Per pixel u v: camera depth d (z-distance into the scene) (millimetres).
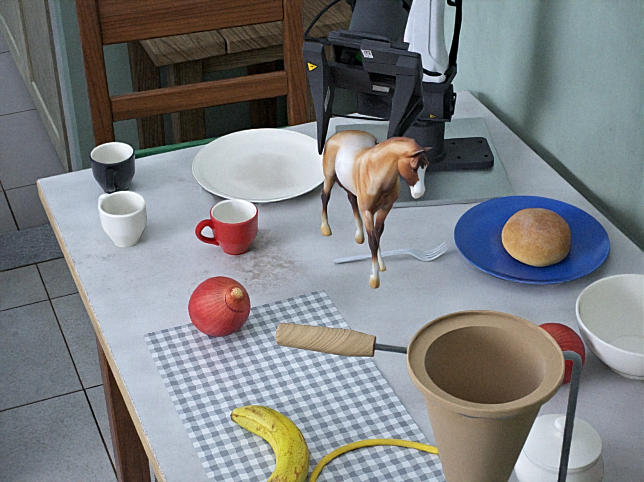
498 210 1683
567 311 1520
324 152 1308
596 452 1223
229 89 2203
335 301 1541
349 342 934
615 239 1646
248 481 1289
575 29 1707
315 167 1784
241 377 1423
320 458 1315
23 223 3064
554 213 1599
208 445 1333
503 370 976
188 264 1608
